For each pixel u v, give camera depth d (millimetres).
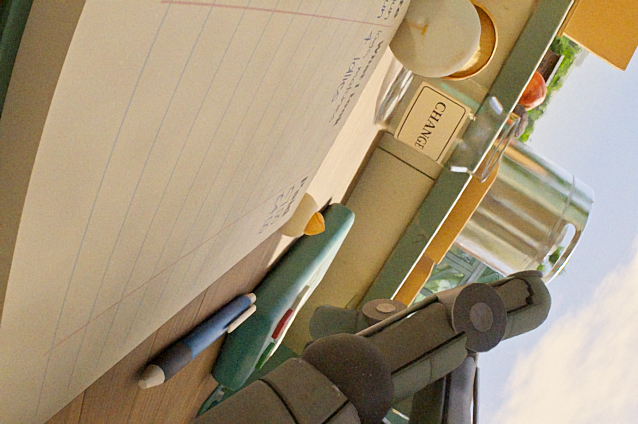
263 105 150
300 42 146
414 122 431
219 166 147
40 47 67
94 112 80
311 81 179
